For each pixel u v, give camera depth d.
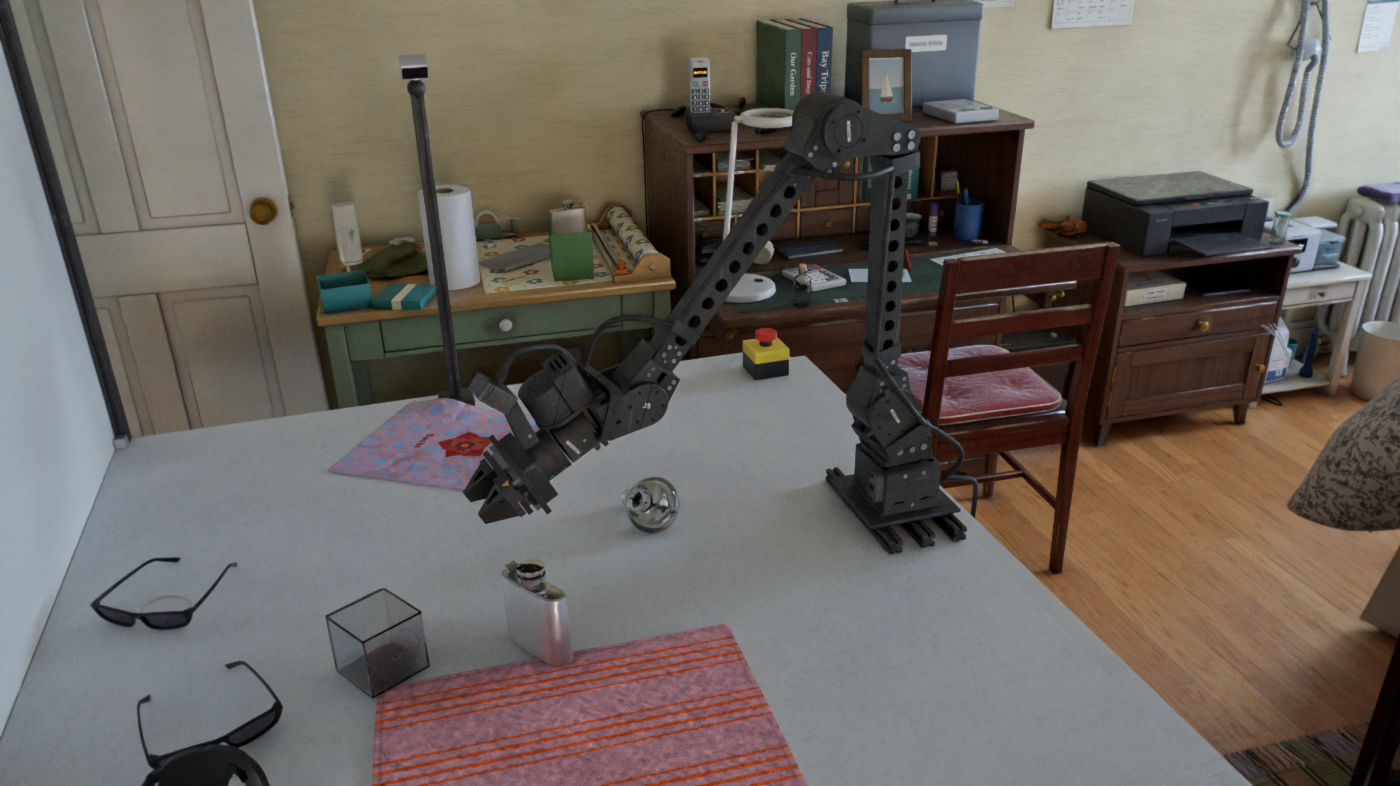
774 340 1.970
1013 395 2.611
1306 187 3.677
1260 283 3.373
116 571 1.417
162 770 1.033
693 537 1.469
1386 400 2.326
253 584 1.385
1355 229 3.677
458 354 3.154
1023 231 3.485
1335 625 2.553
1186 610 2.615
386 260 2.709
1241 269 3.445
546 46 2.857
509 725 1.135
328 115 2.787
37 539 1.331
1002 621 1.289
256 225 2.649
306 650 1.261
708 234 2.891
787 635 1.271
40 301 1.478
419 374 3.148
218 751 1.037
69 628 1.307
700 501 1.556
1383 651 2.463
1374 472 2.293
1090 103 3.354
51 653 1.264
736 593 1.349
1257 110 3.526
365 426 1.796
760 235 1.271
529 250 2.851
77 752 1.115
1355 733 2.221
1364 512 2.326
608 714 1.148
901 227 1.322
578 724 1.135
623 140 3.017
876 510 1.473
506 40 2.824
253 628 1.301
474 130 2.899
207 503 1.574
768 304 2.509
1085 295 3.312
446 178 2.933
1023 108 3.300
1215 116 3.493
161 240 2.613
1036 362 2.470
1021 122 2.727
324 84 2.753
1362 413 2.368
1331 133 3.642
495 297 2.526
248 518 1.534
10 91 1.485
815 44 2.755
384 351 2.526
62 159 2.491
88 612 1.336
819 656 1.235
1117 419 3.337
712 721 1.135
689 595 1.347
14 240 1.411
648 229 3.146
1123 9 3.245
